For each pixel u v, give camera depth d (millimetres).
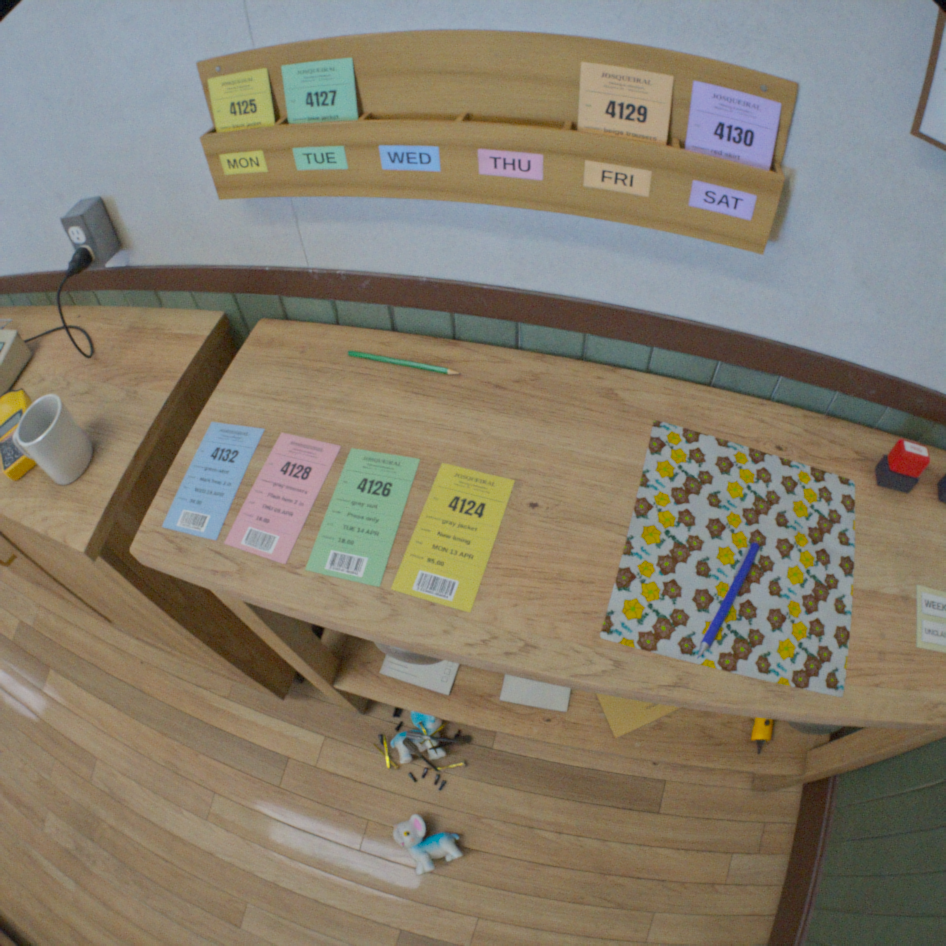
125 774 1256
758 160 431
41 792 1193
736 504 604
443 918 1086
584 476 632
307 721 1357
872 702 473
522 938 1050
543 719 1063
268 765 1293
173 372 753
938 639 494
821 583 548
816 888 898
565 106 455
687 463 634
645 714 1050
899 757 820
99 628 1488
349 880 1139
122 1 382
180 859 1140
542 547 591
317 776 1281
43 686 1378
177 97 507
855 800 921
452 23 409
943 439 624
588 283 634
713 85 392
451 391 702
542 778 1267
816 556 565
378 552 595
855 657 501
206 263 740
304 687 1404
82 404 738
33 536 788
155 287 792
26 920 938
